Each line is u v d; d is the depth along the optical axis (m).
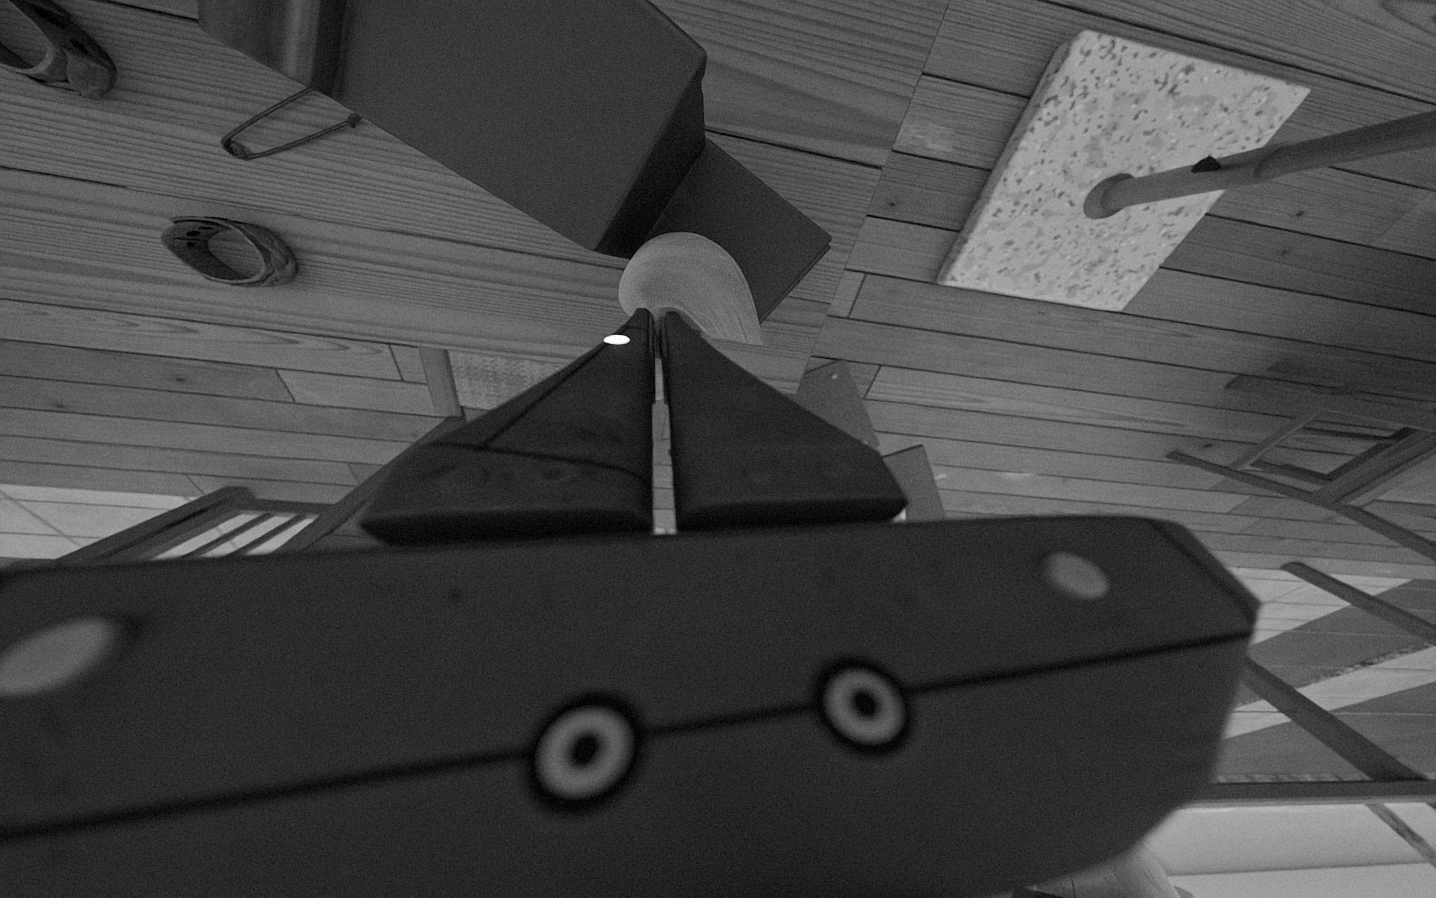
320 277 0.336
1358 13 0.707
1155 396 1.255
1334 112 0.799
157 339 1.026
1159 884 0.289
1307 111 0.796
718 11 0.243
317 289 0.342
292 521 1.286
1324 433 1.150
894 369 1.158
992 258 0.909
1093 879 0.290
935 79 0.746
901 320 1.059
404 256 0.327
